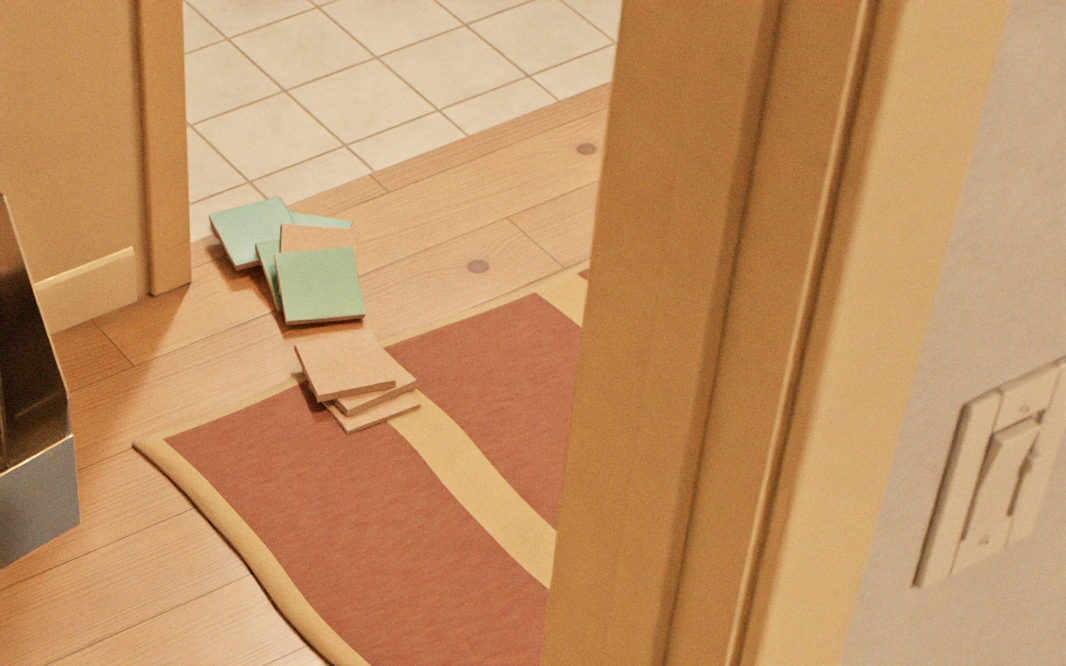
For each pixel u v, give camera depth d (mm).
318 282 3046
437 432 2902
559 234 3161
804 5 872
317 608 2705
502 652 2659
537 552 2764
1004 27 898
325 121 3337
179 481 2847
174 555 2775
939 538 1118
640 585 1115
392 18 3504
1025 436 1085
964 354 1035
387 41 3465
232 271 3120
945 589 1167
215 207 3210
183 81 2877
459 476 2850
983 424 1071
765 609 1065
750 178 940
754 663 1091
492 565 2751
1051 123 956
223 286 3099
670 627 1129
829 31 866
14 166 2842
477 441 2890
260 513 2809
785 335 961
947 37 862
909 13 841
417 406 2926
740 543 1049
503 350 2997
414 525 2796
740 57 897
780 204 930
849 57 862
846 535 1055
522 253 3136
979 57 880
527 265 3119
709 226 956
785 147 913
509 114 3341
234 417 2921
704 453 1045
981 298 1013
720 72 911
